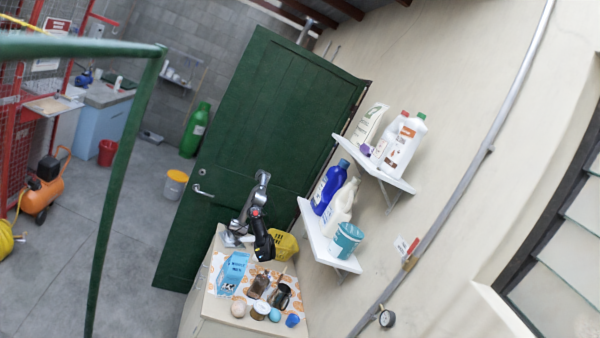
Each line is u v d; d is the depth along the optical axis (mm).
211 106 4842
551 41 661
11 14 1706
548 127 619
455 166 923
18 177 2066
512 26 839
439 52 1254
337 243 1159
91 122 3069
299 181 2113
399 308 885
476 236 732
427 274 844
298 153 2023
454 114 1020
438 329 705
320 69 1828
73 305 1603
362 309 1057
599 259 456
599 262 453
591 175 553
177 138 4957
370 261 1154
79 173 2934
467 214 796
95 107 3006
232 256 1241
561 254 556
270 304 1380
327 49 3617
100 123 3226
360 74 2150
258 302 1287
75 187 2694
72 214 2347
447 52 1192
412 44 1539
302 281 1645
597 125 543
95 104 2995
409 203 1082
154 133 4882
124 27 4156
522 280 636
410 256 902
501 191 708
